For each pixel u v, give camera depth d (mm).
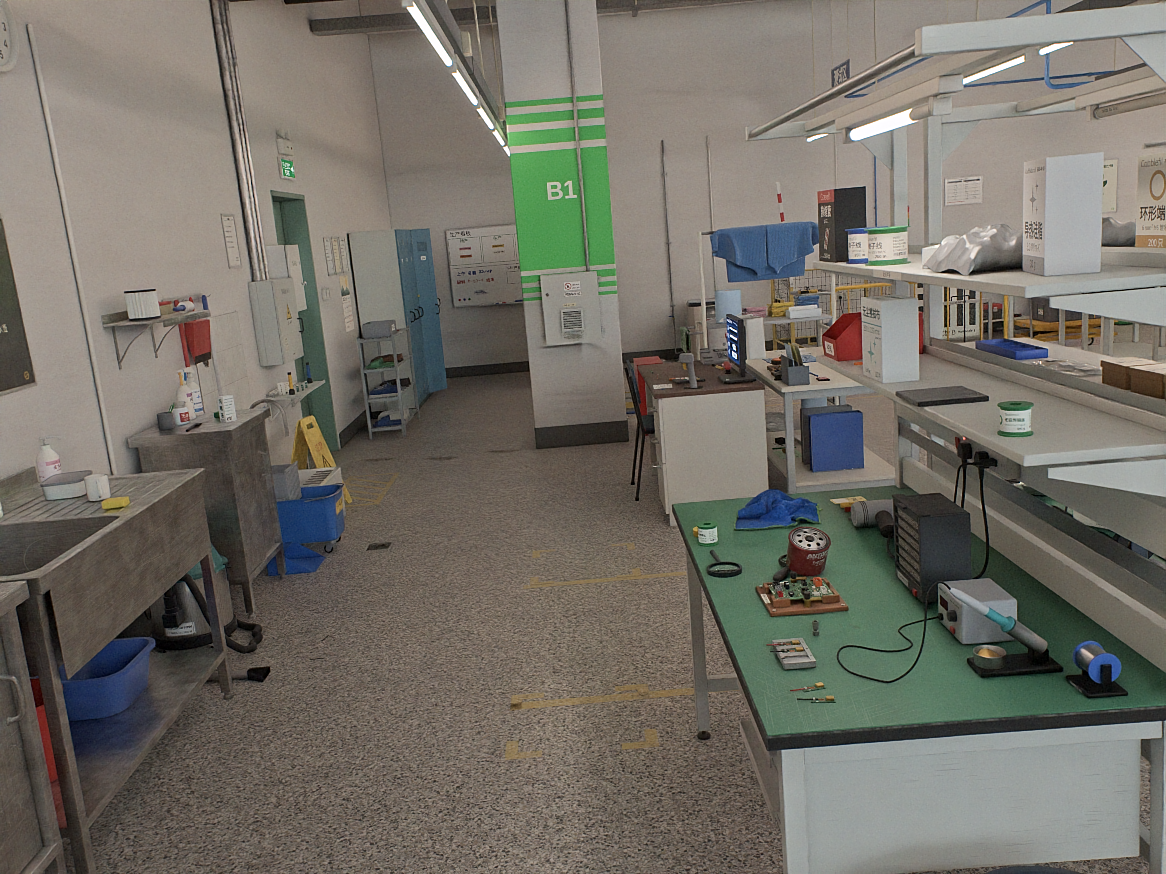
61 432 4006
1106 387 2085
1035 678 1854
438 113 11834
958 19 11756
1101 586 1995
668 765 3145
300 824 2998
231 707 3815
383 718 3617
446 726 3517
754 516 2946
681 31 11713
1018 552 2349
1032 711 1738
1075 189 1735
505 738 3398
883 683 1879
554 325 7561
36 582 2577
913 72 11860
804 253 6744
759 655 2039
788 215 12151
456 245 12125
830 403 8775
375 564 5373
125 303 4676
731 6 11672
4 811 2489
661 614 4356
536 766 3204
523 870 2691
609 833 2821
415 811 3012
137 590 3125
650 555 5143
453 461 7722
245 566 4673
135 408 4683
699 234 6722
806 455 5808
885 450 6935
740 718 3401
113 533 2987
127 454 4562
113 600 2966
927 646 2020
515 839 2830
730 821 2831
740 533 2833
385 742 3442
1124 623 1915
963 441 2500
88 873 2753
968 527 2192
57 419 3985
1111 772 1838
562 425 7879
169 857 2896
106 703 3345
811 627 2155
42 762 2620
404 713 3641
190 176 5642
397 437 8877
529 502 6355
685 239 12181
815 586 2323
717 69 11804
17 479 3612
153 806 3173
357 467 7794
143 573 3176
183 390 4876
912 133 11995
